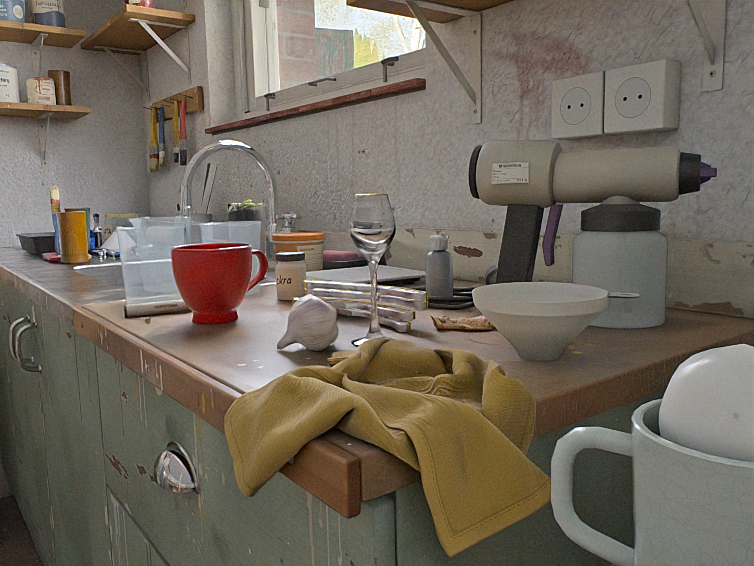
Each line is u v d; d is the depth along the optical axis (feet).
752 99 2.441
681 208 2.701
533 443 1.648
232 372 1.884
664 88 2.581
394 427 1.354
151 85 7.791
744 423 0.736
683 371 0.816
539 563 1.709
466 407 1.416
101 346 2.726
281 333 2.402
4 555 6.334
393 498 1.389
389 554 1.383
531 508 1.369
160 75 7.511
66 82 7.285
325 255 4.414
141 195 8.221
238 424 1.552
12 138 7.304
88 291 3.660
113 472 3.159
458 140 3.712
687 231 2.690
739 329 2.294
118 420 2.982
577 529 0.940
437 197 3.901
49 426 4.573
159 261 5.430
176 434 2.328
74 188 7.741
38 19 6.980
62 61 7.539
